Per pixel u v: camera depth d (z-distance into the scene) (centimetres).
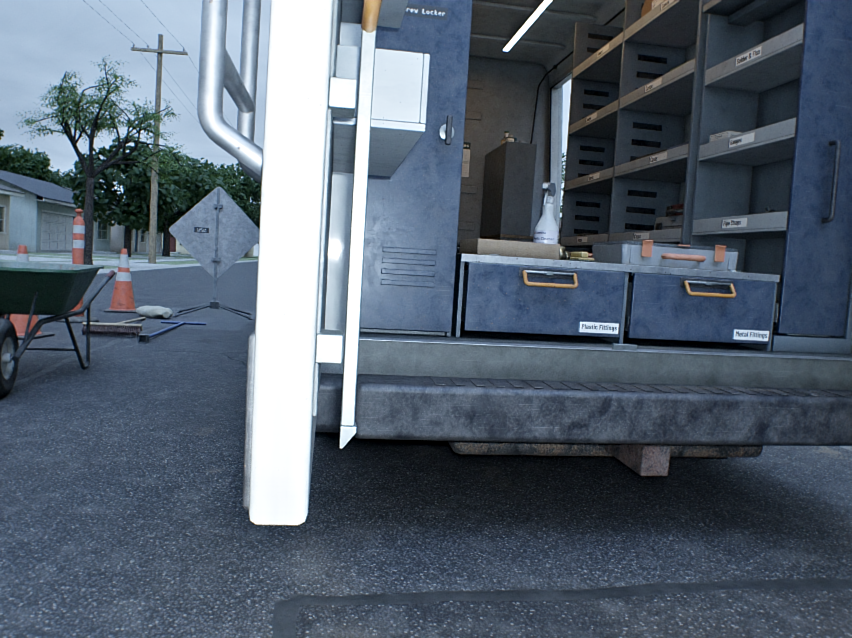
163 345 502.9
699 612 149.2
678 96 295.1
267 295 63.0
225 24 66.9
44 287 323.6
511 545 180.9
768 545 189.7
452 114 179.9
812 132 197.8
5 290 321.1
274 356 63.6
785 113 239.8
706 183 254.2
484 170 530.0
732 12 248.2
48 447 238.3
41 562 152.5
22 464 218.2
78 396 320.2
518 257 187.5
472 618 141.8
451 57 178.4
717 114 252.3
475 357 172.9
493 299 186.3
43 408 292.7
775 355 188.4
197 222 731.9
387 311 182.2
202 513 189.0
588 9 416.4
